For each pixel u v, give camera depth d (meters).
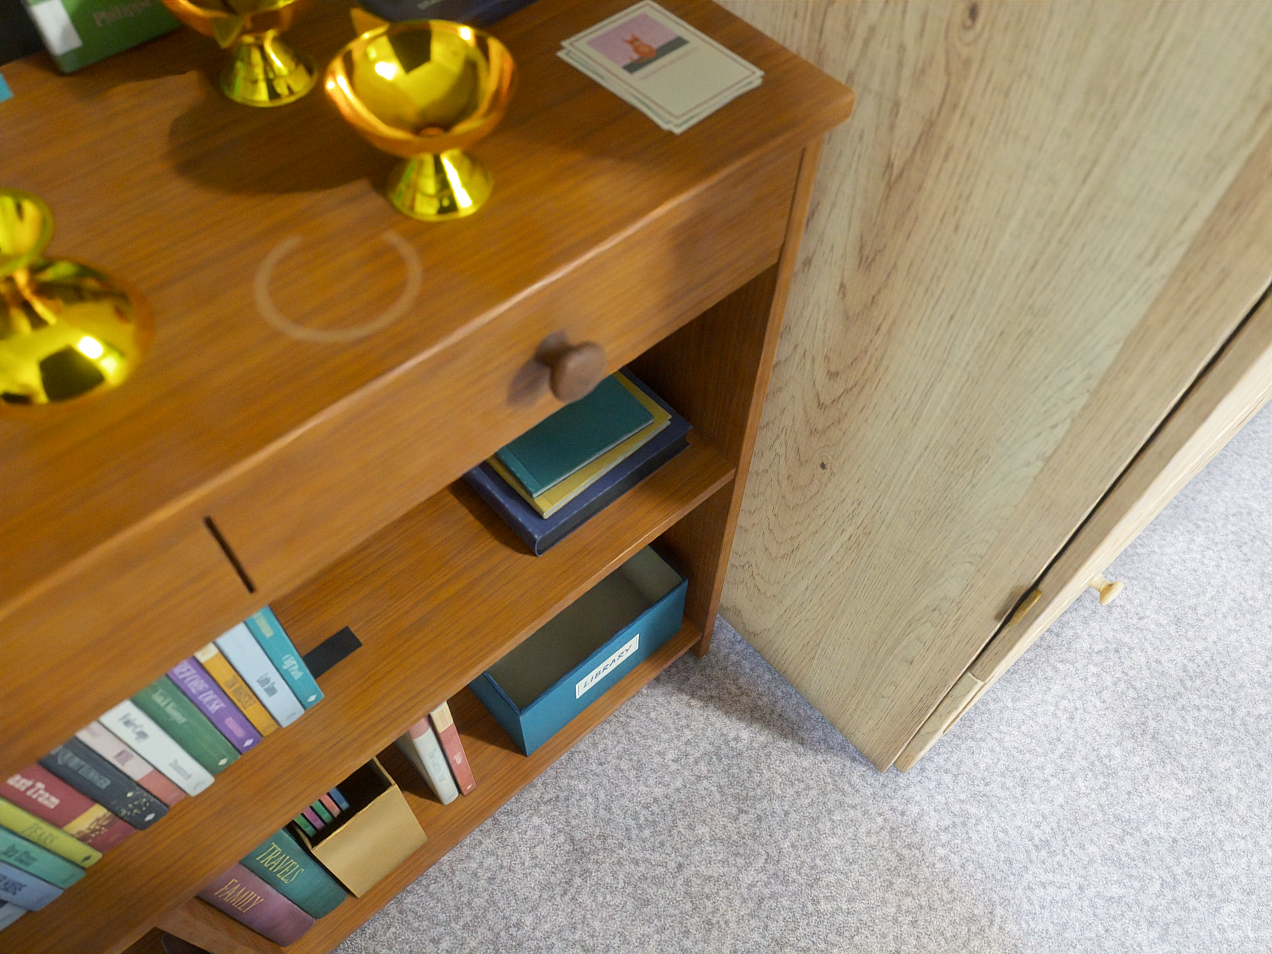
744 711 1.231
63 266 0.452
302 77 0.567
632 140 0.555
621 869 1.127
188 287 0.486
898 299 0.714
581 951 1.079
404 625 0.811
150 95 0.565
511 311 0.491
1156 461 0.621
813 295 0.784
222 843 0.715
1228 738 1.229
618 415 0.869
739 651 1.275
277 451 0.440
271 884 0.876
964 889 1.125
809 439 0.904
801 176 0.629
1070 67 0.519
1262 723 1.241
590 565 0.846
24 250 0.432
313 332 0.473
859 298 0.745
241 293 0.485
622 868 1.127
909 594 0.923
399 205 0.518
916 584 0.904
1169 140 0.501
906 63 0.595
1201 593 1.338
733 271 0.649
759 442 0.975
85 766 0.619
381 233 0.510
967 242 0.637
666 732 1.214
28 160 0.533
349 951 1.073
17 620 0.399
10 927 0.682
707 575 1.094
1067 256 0.585
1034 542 0.749
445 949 1.077
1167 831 1.166
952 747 1.214
